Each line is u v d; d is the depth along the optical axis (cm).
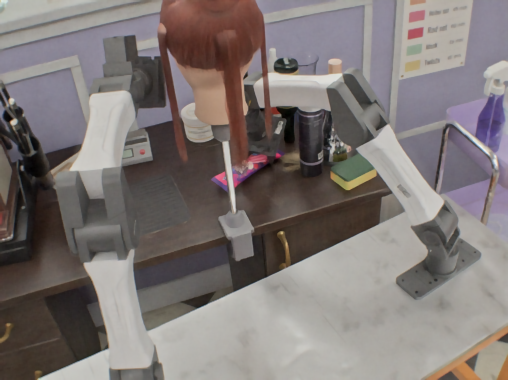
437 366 98.4
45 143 150.2
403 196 107.7
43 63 136.8
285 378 99.2
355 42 165.4
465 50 181.5
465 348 100.8
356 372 99.0
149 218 127.2
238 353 104.0
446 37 175.5
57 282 113.9
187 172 140.1
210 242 121.2
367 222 140.6
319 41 161.1
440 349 101.2
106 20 135.4
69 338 134.9
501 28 181.3
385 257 120.3
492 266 115.7
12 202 122.8
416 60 177.1
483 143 133.6
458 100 194.4
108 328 82.1
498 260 116.9
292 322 108.8
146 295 196.7
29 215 122.9
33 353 128.0
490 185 132.9
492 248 119.7
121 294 79.8
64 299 145.7
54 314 125.6
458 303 109.0
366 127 102.2
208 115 99.7
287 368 100.8
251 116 120.4
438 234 106.7
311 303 112.1
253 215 126.0
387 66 174.8
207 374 100.8
